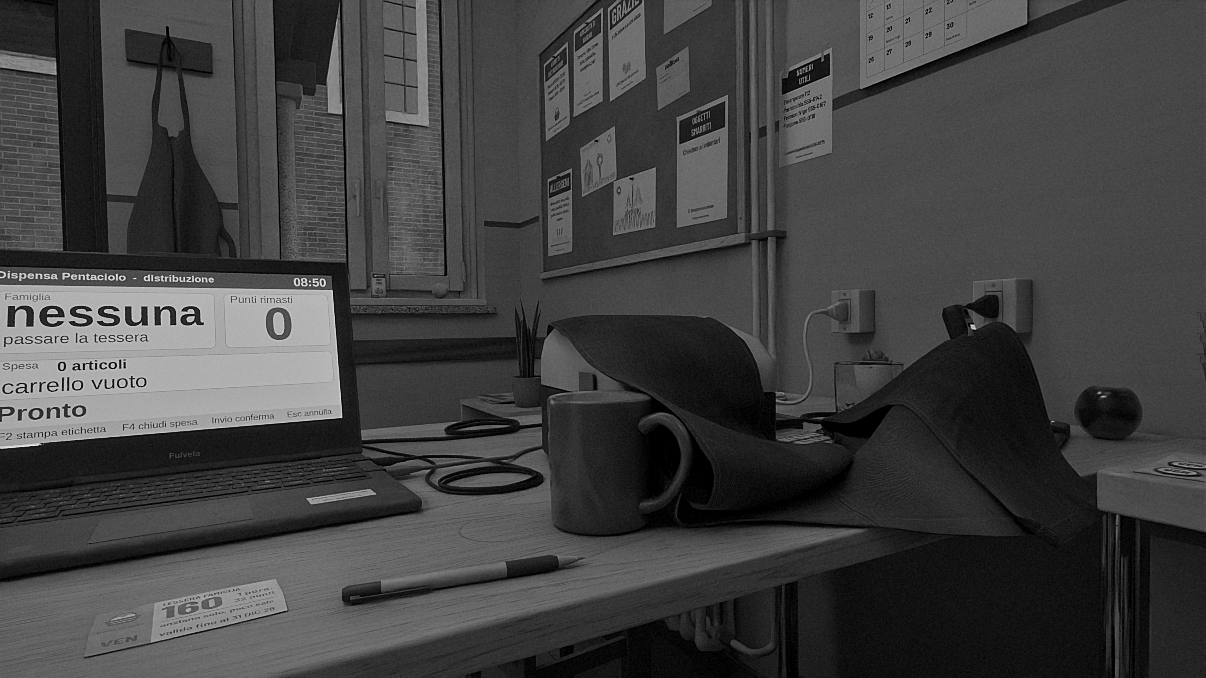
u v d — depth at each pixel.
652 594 0.372
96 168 2.209
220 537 0.444
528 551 0.425
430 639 0.310
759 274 1.457
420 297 2.670
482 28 2.684
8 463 0.557
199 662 0.288
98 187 2.212
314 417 0.692
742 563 0.405
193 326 0.656
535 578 0.379
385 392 2.515
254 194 2.368
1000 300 0.978
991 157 1.028
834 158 1.299
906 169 1.160
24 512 0.488
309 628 0.320
